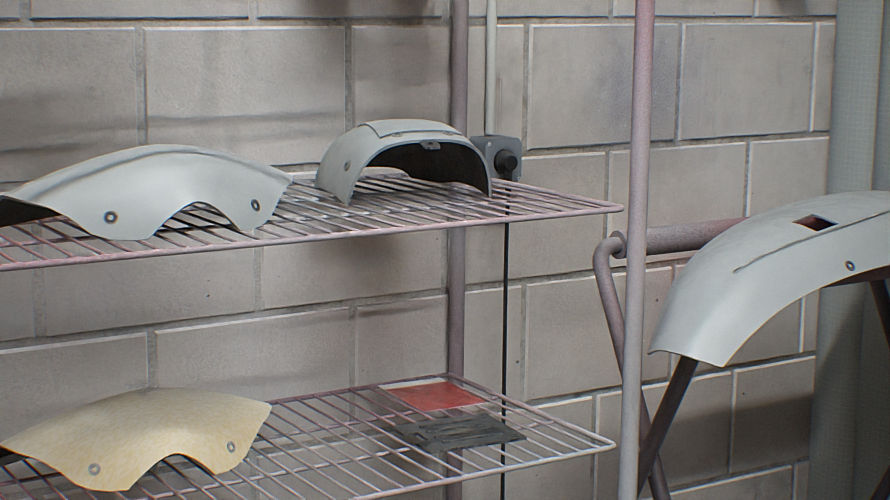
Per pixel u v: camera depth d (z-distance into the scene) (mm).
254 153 2050
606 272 2112
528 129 2307
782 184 2631
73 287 1937
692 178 2509
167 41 1954
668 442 2580
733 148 2550
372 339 2208
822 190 2690
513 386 2370
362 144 1845
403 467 2277
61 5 1868
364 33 2115
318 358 2161
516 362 2365
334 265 2150
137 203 1580
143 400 1778
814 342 2746
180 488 2072
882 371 2576
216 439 1793
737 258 1883
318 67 2083
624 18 2379
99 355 1972
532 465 1841
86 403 1974
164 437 1742
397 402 2100
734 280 1843
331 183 1887
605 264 2115
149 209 1579
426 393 2138
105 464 1724
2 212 1629
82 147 1913
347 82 2119
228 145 2026
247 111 2034
